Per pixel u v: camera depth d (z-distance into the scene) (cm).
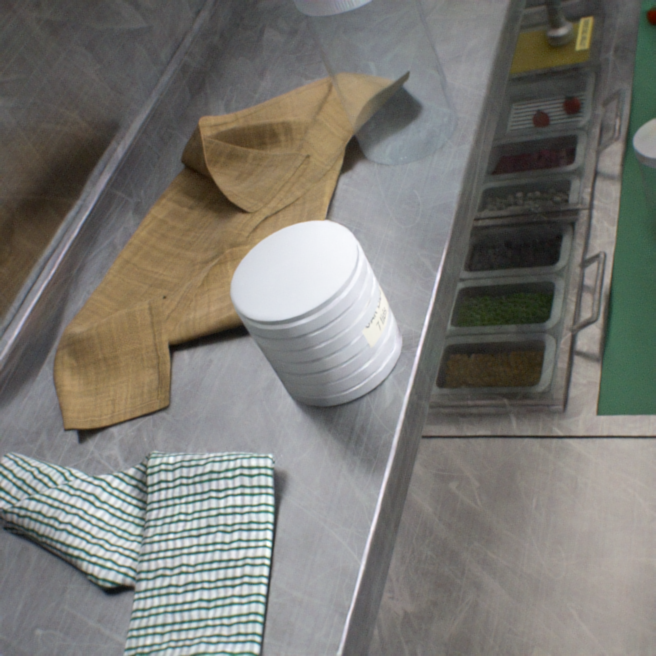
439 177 75.5
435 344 66.4
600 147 151.5
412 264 69.8
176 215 84.9
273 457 60.6
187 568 57.7
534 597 108.8
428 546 118.3
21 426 73.7
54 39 82.8
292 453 61.8
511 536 115.0
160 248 82.5
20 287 77.7
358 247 60.5
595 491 114.9
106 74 88.8
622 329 129.8
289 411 64.4
